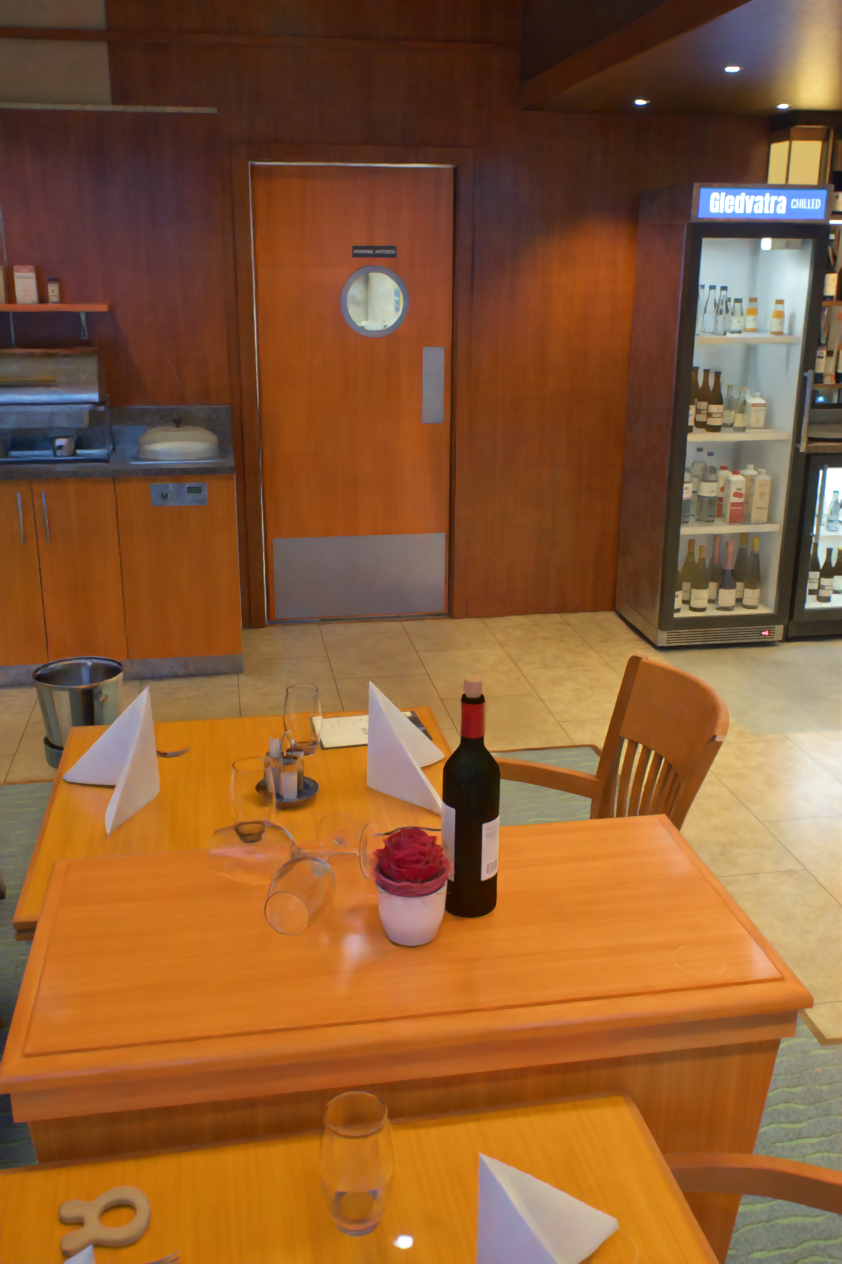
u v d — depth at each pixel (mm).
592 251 5268
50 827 2001
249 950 1447
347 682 4830
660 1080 1410
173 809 2068
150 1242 1160
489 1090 1372
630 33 3654
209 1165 1258
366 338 5271
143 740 2050
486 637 5411
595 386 5462
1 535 4537
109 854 1911
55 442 4672
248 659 5100
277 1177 1242
